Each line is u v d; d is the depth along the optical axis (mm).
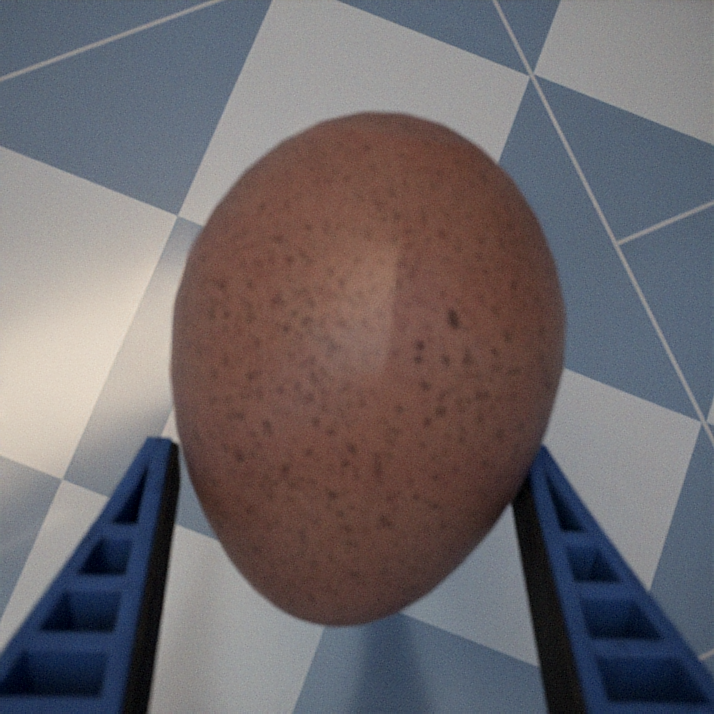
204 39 316
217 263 155
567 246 312
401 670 286
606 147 319
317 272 146
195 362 157
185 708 280
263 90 314
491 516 164
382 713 284
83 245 301
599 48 325
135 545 160
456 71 320
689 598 295
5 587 282
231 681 282
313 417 147
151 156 308
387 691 285
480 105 318
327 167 152
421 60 320
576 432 302
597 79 323
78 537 286
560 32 325
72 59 312
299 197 151
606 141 319
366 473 149
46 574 284
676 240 315
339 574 160
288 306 146
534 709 287
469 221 150
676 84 325
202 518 290
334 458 148
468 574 292
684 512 300
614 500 299
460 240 149
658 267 313
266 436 150
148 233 303
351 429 147
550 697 155
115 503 168
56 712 135
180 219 305
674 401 306
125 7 316
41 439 290
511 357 151
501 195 157
